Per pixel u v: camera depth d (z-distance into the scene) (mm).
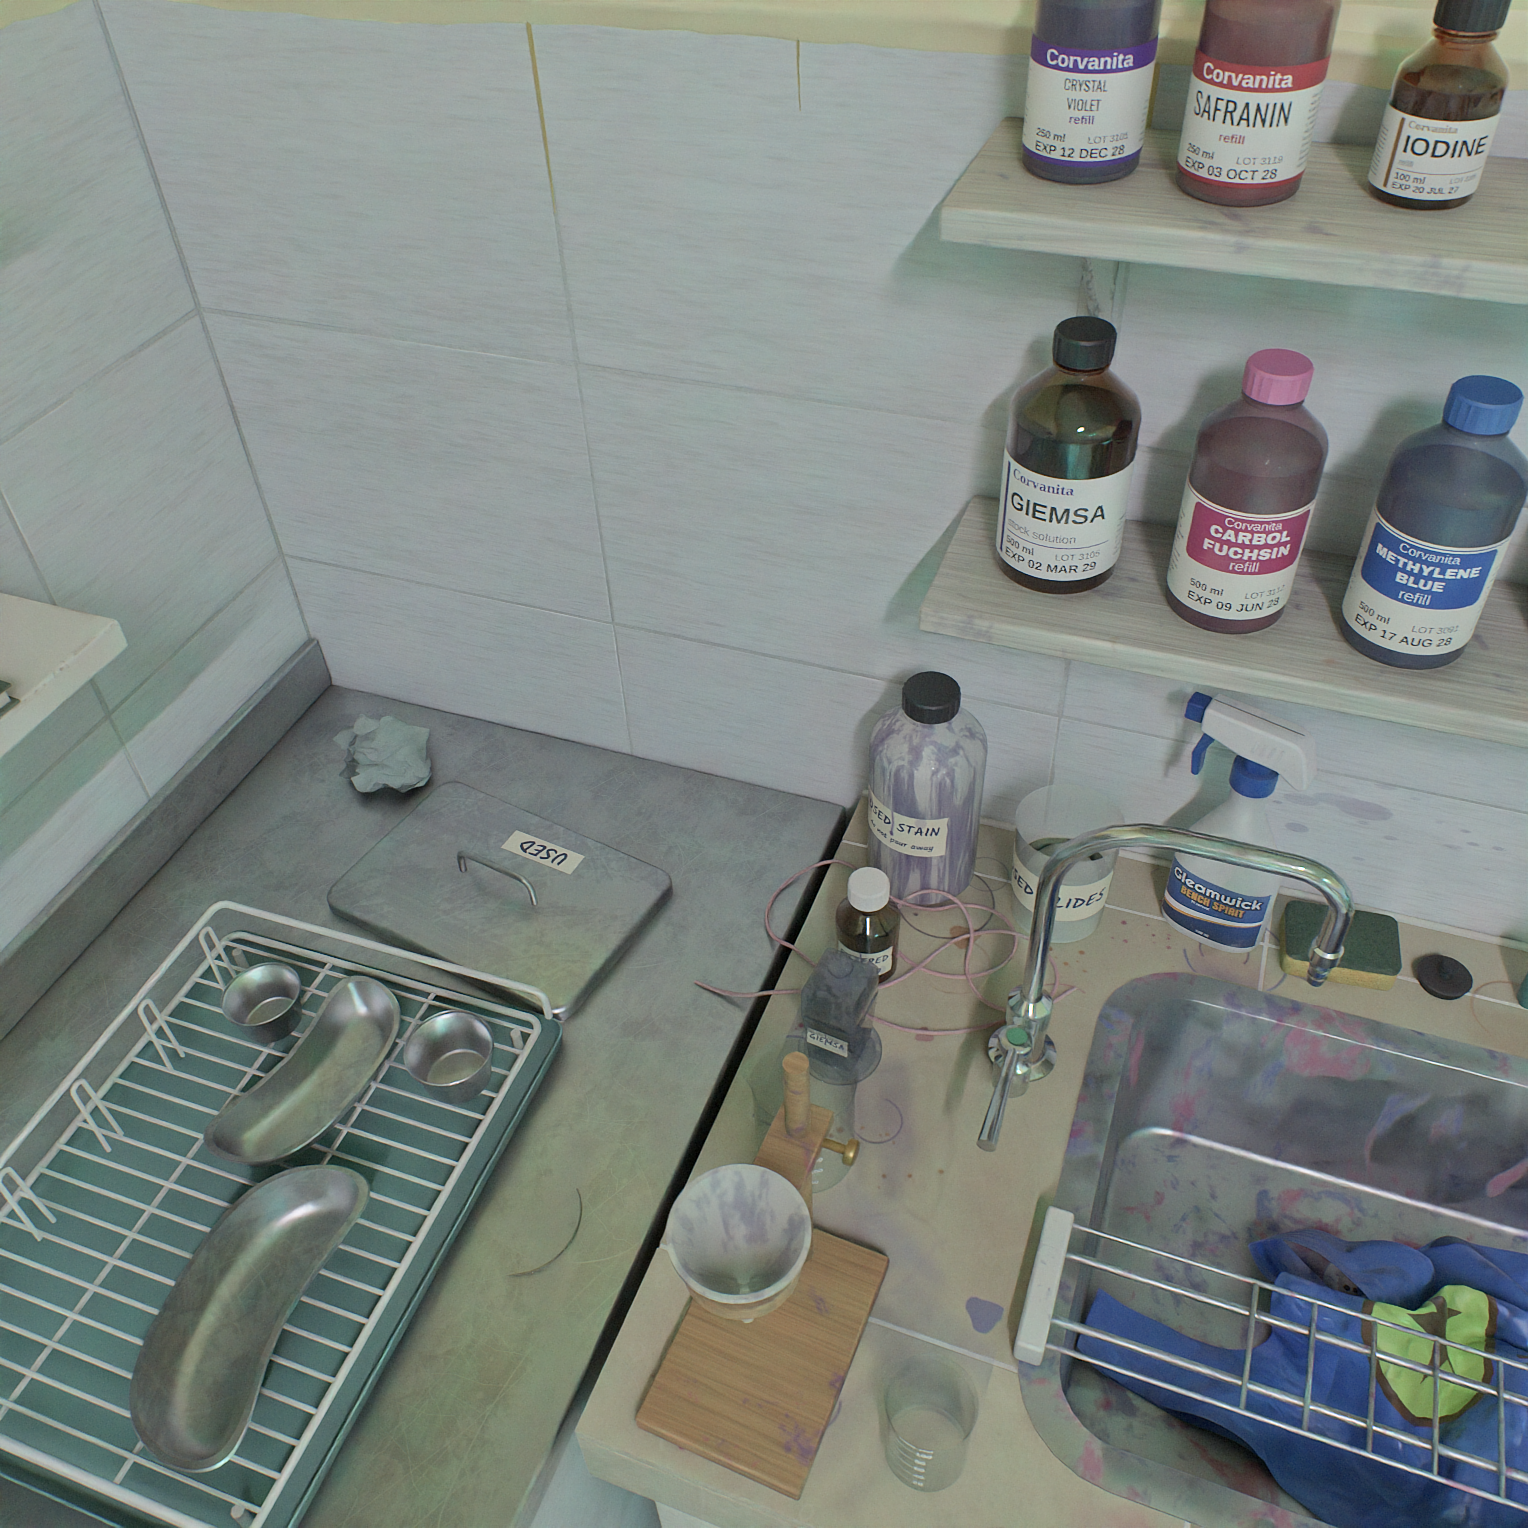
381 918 1165
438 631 1318
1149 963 1089
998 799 1194
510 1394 880
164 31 989
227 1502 837
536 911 1163
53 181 993
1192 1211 1105
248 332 1152
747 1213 769
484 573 1241
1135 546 937
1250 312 842
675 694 1255
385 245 1043
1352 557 917
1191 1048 1091
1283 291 826
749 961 1132
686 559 1142
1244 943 1078
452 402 1121
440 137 965
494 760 1327
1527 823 1013
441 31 912
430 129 964
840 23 815
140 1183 1000
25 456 1021
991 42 793
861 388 975
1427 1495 923
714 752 1288
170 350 1134
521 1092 1045
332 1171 929
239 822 1278
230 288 1127
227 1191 993
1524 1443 916
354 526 1263
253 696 1320
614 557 1170
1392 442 863
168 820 1232
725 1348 862
